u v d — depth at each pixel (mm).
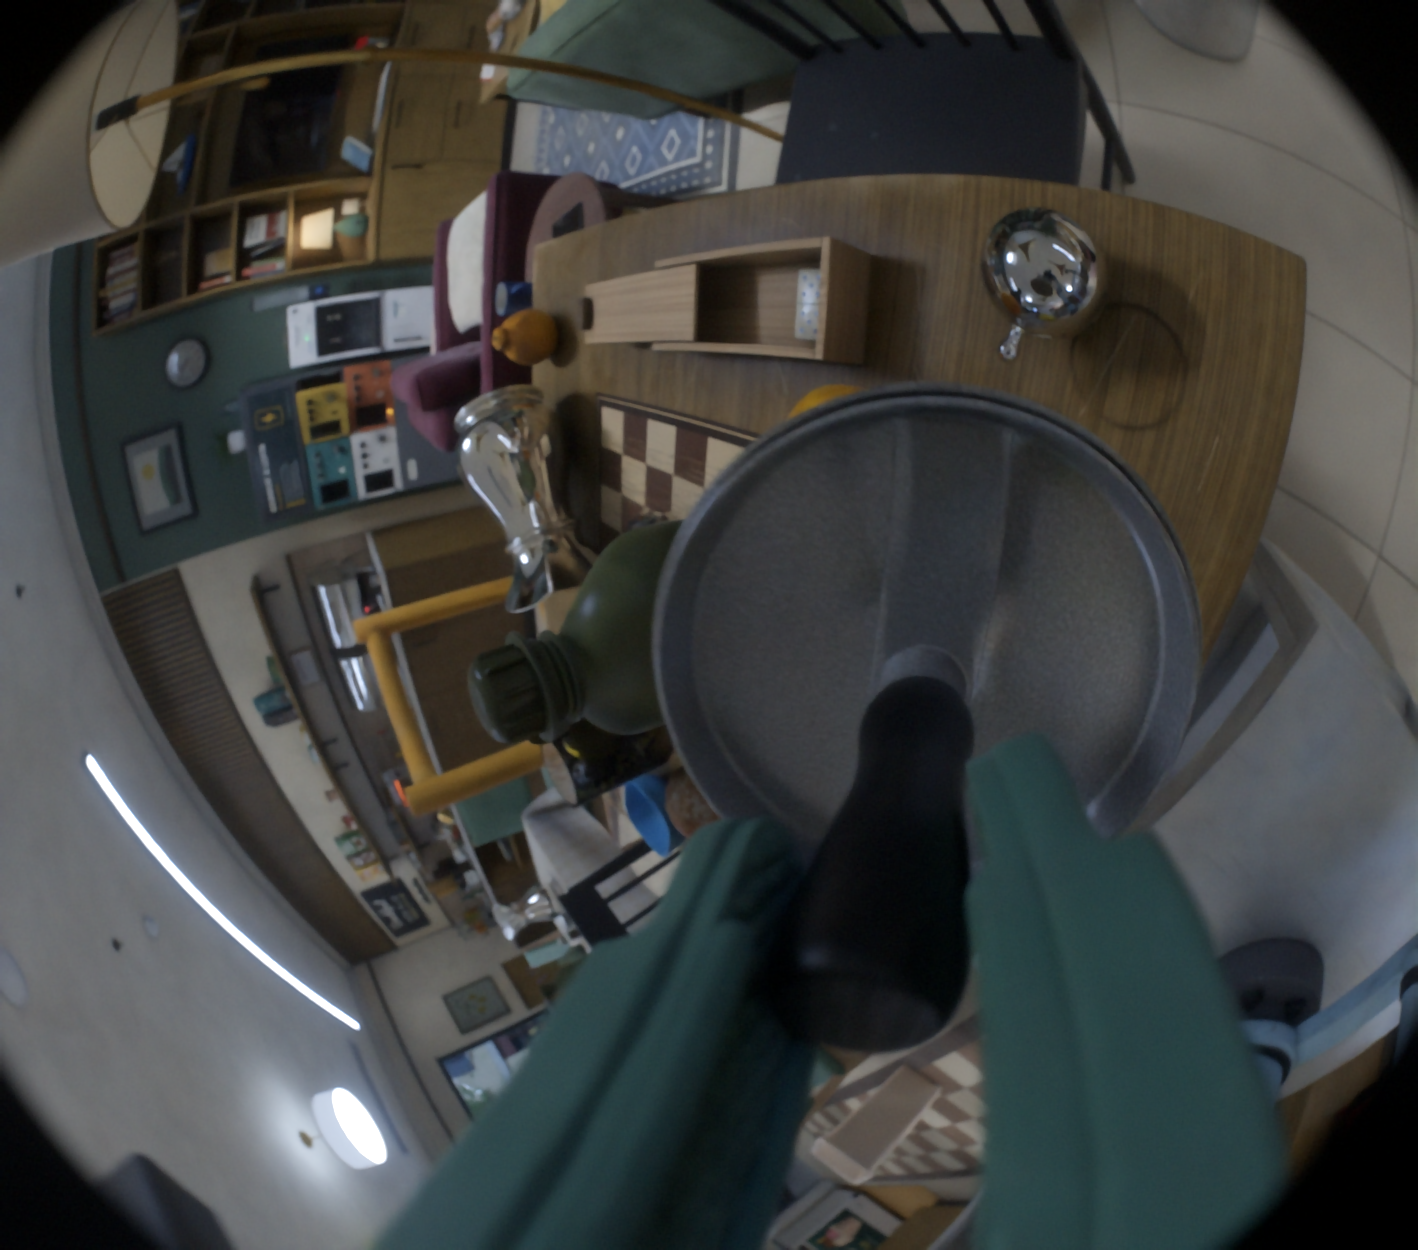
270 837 2973
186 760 2308
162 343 1432
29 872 478
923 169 402
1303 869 148
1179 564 63
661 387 438
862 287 255
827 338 254
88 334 1026
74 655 1297
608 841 1541
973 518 90
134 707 1905
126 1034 549
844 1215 1953
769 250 257
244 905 2465
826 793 127
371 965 4108
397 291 2003
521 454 516
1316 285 231
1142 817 301
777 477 107
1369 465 253
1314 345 285
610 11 462
